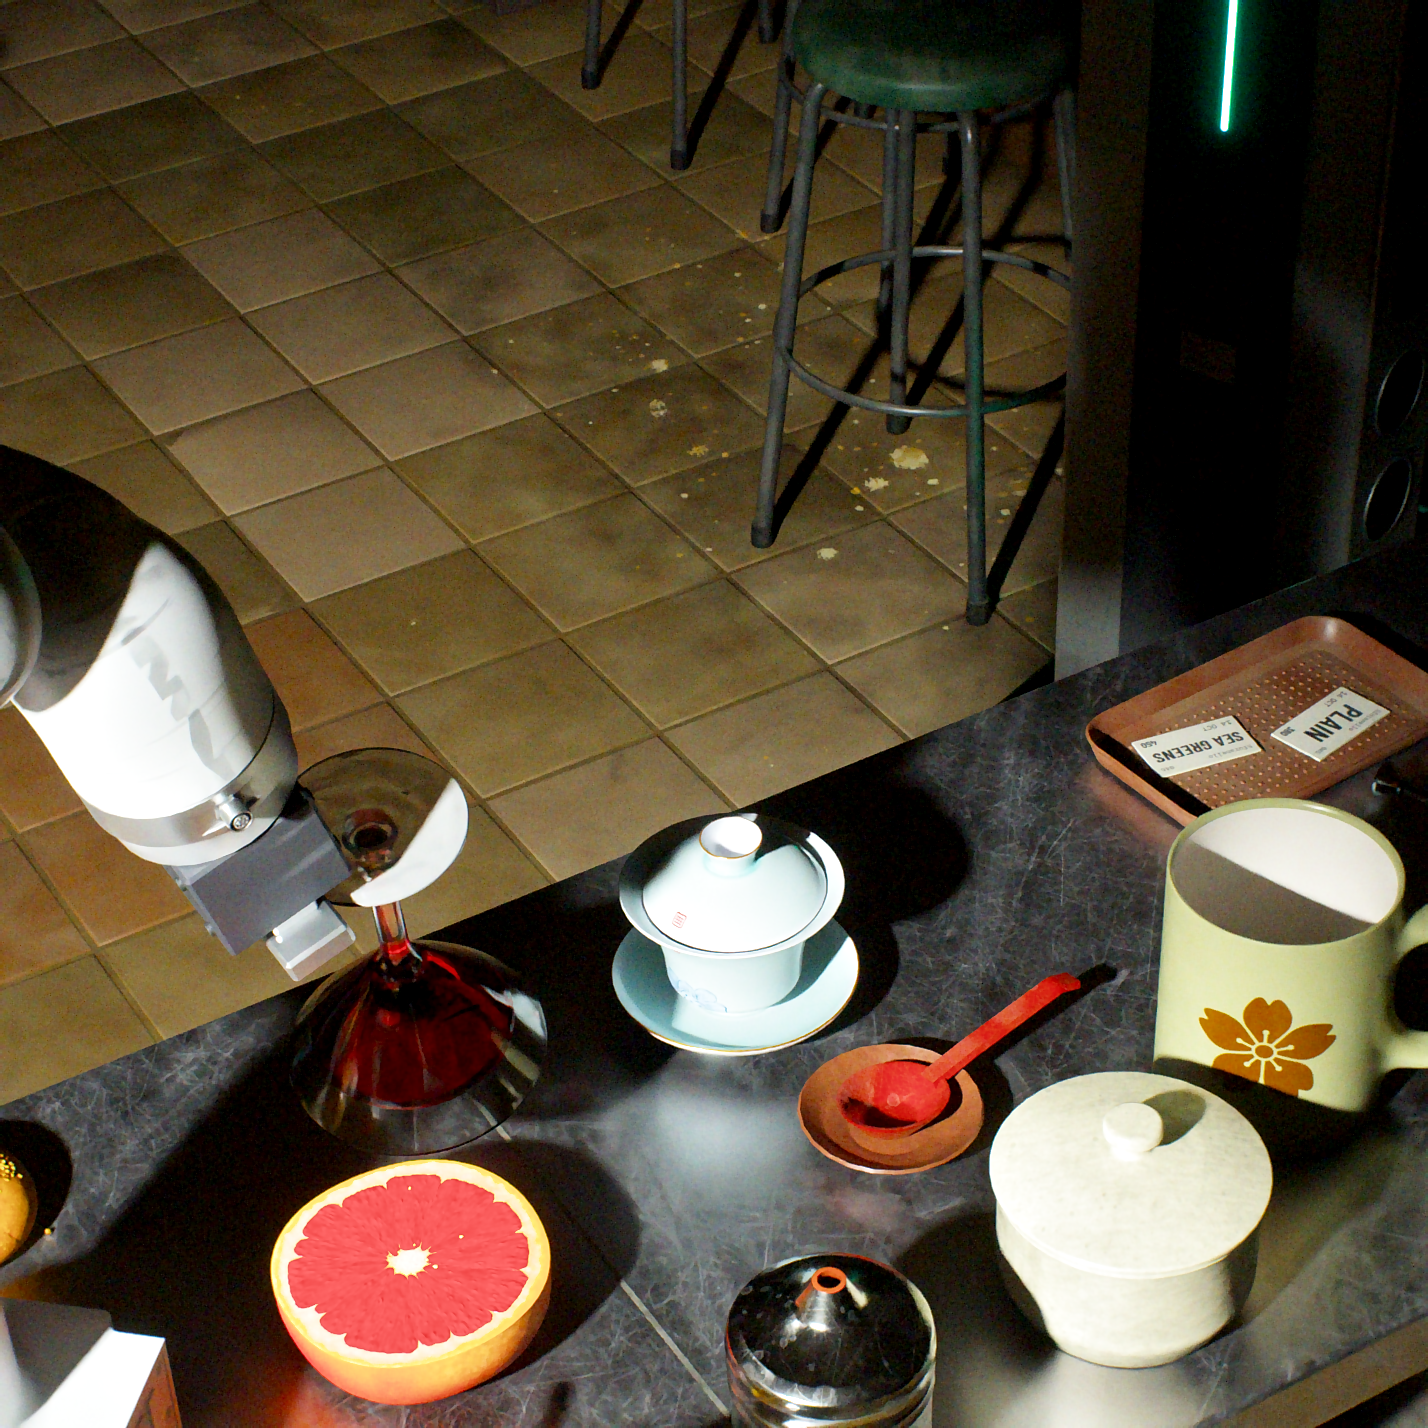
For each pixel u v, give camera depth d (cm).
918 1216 134.4
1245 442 233.9
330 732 321.7
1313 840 136.9
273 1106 141.0
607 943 148.9
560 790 312.9
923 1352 117.8
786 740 318.0
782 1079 141.2
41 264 400.4
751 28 447.0
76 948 296.7
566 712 322.9
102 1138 139.8
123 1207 136.5
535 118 427.7
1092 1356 126.8
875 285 389.1
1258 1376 126.8
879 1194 135.5
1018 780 157.4
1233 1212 124.1
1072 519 249.1
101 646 104.0
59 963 295.5
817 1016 142.5
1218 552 240.9
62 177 418.7
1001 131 412.8
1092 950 147.3
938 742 160.1
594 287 391.3
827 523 348.4
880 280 379.3
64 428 369.4
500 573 343.4
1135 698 159.9
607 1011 145.2
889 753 159.5
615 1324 130.2
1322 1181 135.2
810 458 359.3
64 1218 136.1
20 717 325.5
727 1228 134.2
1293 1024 131.3
